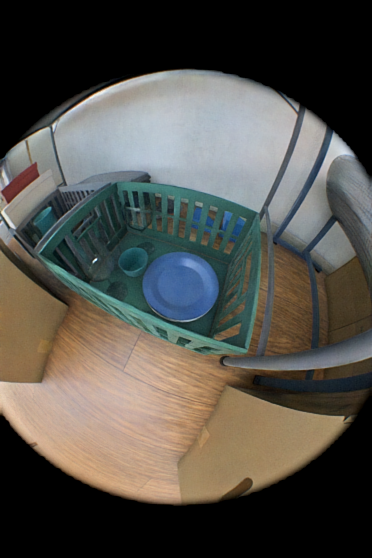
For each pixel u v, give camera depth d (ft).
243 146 0.930
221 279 1.392
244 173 1.266
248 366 0.632
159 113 0.724
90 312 1.164
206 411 0.844
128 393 0.880
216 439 0.502
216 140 0.988
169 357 1.058
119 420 0.733
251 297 0.577
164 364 1.029
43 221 0.667
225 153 1.118
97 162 1.593
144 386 0.927
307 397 0.545
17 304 0.509
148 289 1.163
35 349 0.702
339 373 0.614
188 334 0.464
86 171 1.797
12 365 0.365
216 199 0.913
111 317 1.166
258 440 0.261
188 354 1.079
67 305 1.163
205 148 1.143
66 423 0.547
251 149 0.920
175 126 0.916
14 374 0.353
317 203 0.978
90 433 0.574
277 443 0.168
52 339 0.950
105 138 1.107
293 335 1.168
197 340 0.487
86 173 1.847
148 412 0.814
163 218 1.277
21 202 0.734
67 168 1.677
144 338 1.113
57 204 1.430
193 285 1.255
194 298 1.200
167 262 1.312
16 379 0.355
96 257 1.256
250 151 0.951
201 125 0.835
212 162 1.303
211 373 1.010
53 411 0.570
